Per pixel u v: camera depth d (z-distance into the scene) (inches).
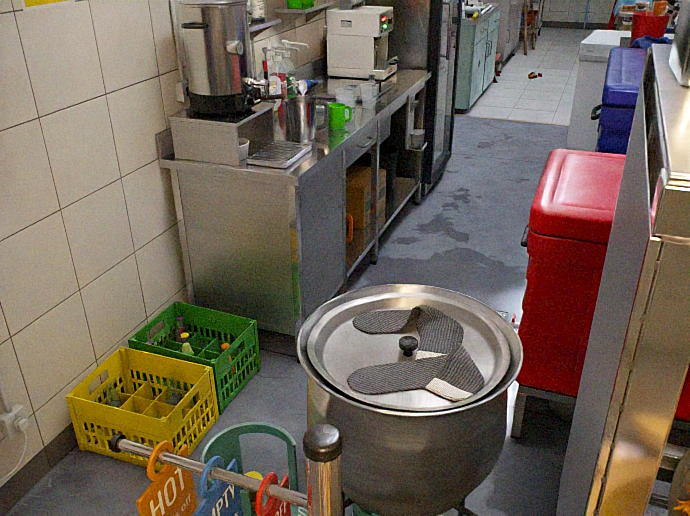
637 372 19.47
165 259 106.44
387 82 143.58
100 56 85.32
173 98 101.40
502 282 133.05
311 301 108.26
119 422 86.63
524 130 225.11
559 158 91.32
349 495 47.30
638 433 20.40
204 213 102.71
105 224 91.55
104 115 87.83
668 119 21.33
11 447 82.00
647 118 33.91
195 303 112.26
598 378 27.49
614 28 409.89
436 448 41.85
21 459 81.50
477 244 148.36
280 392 103.18
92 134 86.30
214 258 106.16
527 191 176.10
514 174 187.58
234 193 98.83
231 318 105.49
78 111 83.30
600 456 21.30
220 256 105.49
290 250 99.71
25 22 73.57
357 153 117.50
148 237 101.24
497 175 187.01
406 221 159.81
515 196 173.10
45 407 86.42
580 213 74.85
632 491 21.46
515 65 320.16
